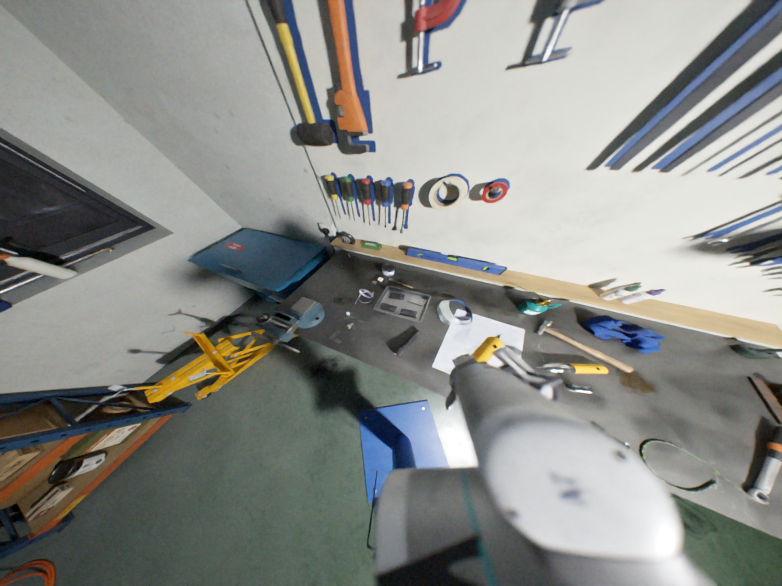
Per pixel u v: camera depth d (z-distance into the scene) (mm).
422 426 1134
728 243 414
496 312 789
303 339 1581
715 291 522
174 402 1308
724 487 438
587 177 401
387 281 946
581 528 93
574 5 234
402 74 364
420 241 793
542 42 279
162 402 1312
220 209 1263
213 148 767
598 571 89
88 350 1021
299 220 1032
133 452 1134
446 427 1134
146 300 1140
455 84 350
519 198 491
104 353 1082
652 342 626
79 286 899
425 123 420
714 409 535
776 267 396
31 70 619
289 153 649
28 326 827
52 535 931
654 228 440
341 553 849
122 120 802
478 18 281
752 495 422
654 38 247
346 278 976
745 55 224
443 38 308
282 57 408
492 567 112
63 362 962
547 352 667
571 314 764
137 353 1220
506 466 111
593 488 97
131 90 655
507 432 117
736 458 468
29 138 661
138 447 1149
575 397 572
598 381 598
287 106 511
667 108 291
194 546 885
